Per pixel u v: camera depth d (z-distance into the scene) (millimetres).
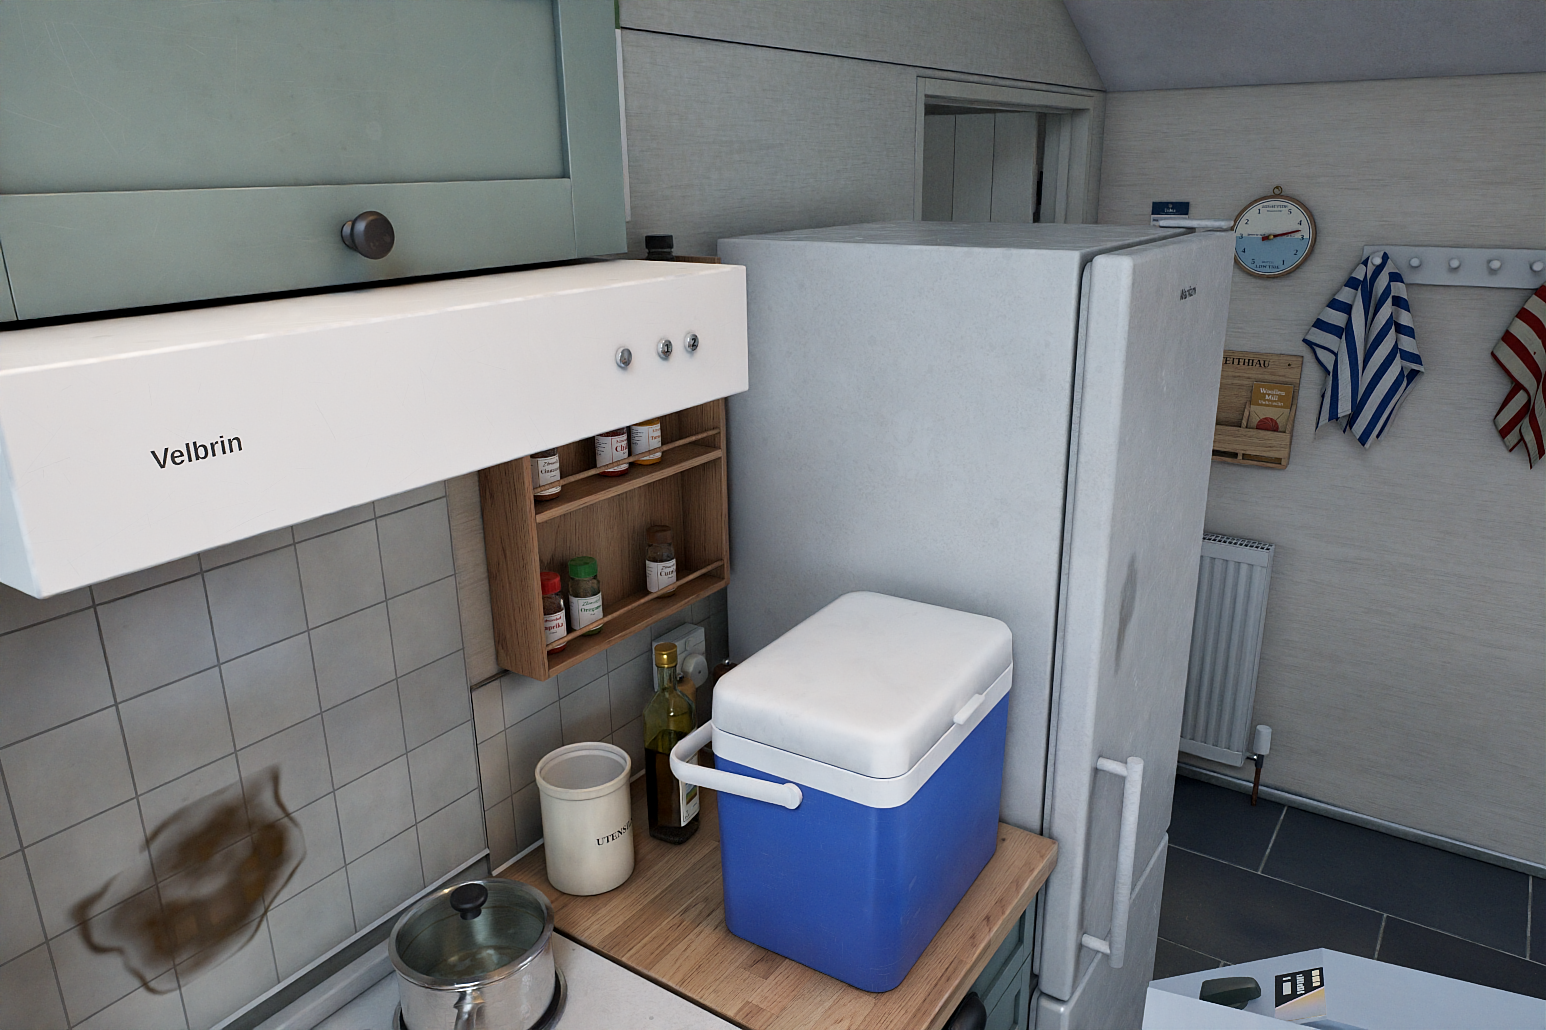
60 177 642
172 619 1051
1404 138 2618
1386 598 2908
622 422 867
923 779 1208
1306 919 2722
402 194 827
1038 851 1508
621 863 1440
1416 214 2644
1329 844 3016
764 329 1605
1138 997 2053
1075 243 1429
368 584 1232
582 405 826
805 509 1649
